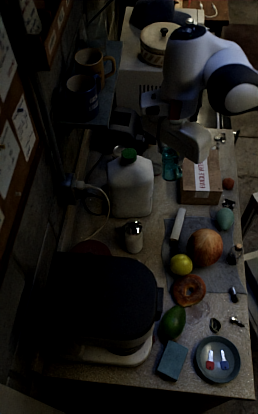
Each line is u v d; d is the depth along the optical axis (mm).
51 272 802
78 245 1112
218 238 1078
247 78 662
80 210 1291
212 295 1110
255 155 2592
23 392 911
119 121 1348
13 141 691
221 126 1596
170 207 1290
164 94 784
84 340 776
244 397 956
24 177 766
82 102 941
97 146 1458
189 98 772
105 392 1275
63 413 1326
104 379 987
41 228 961
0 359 748
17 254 801
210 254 1068
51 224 1065
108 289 778
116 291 775
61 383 1187
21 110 699
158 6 1465
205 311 1083
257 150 2618
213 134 1480
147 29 1394
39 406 998
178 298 1084
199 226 1243
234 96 675
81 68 992
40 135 837
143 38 1360
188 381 980
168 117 829
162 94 791
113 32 2010
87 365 1008
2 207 665
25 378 922
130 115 1367
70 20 1094
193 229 1237
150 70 1385
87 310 754
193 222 1252
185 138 843
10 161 683
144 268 803
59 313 751
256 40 3352
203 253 1070
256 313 1825
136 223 1100
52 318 746
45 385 1118
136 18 1523
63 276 796
